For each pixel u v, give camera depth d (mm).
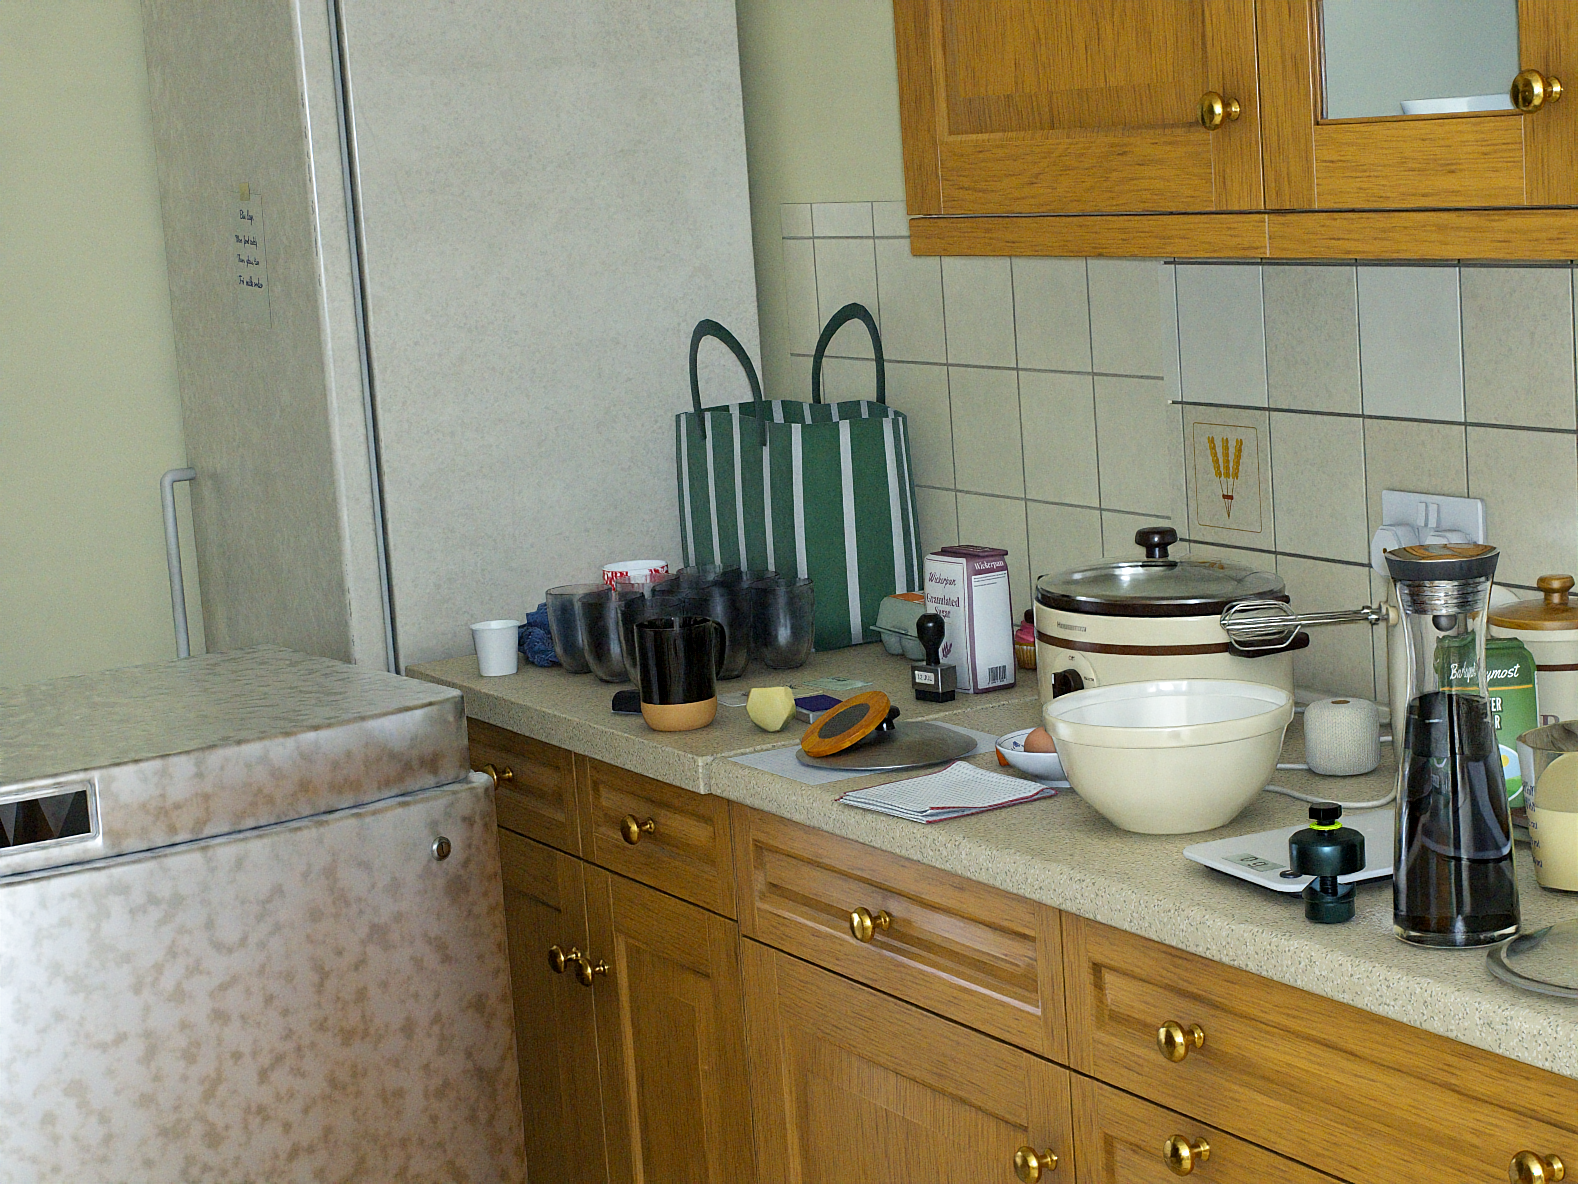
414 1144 3242
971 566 3391
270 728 3171
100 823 3038
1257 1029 2439
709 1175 3389
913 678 3397
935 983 2859
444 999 3255
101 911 3015
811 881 3053
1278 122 2658
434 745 3264
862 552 3758
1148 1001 2562
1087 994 2635
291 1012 3137
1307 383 3172
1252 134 2691
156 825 3068
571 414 3983
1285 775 2899
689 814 3323
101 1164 3039
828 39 3938
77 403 4326
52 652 4344
